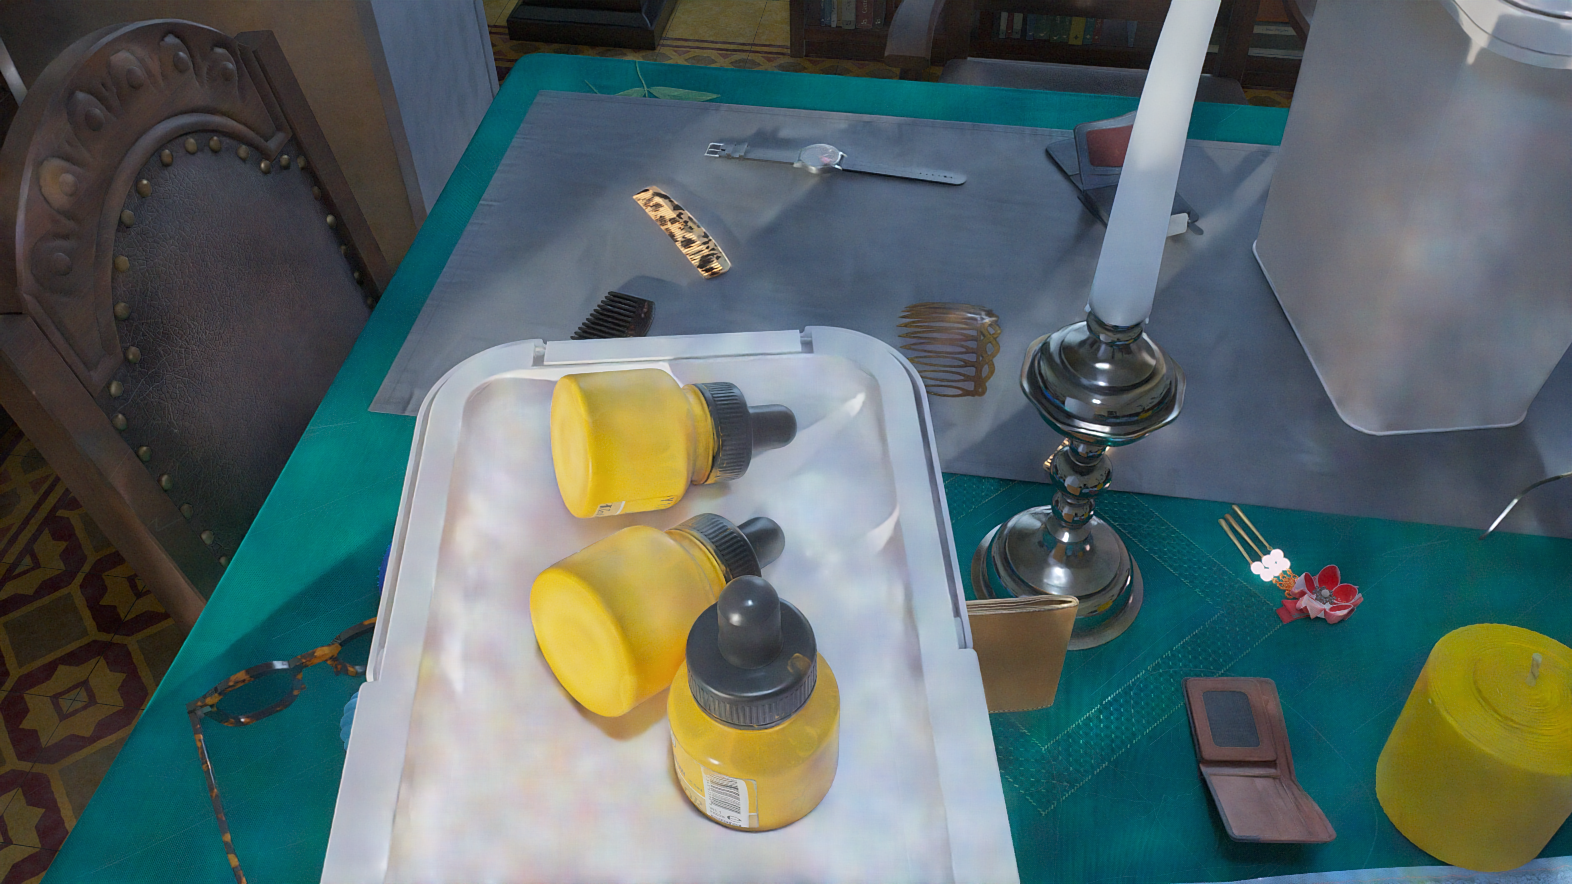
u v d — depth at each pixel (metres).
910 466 0.460
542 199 1.149
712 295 1.056
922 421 0.490
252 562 0.868
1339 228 0.924
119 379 0.889
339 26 1.510
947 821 0.366
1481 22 0.705
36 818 1.550
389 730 0.388
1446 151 0.775
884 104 1.254
